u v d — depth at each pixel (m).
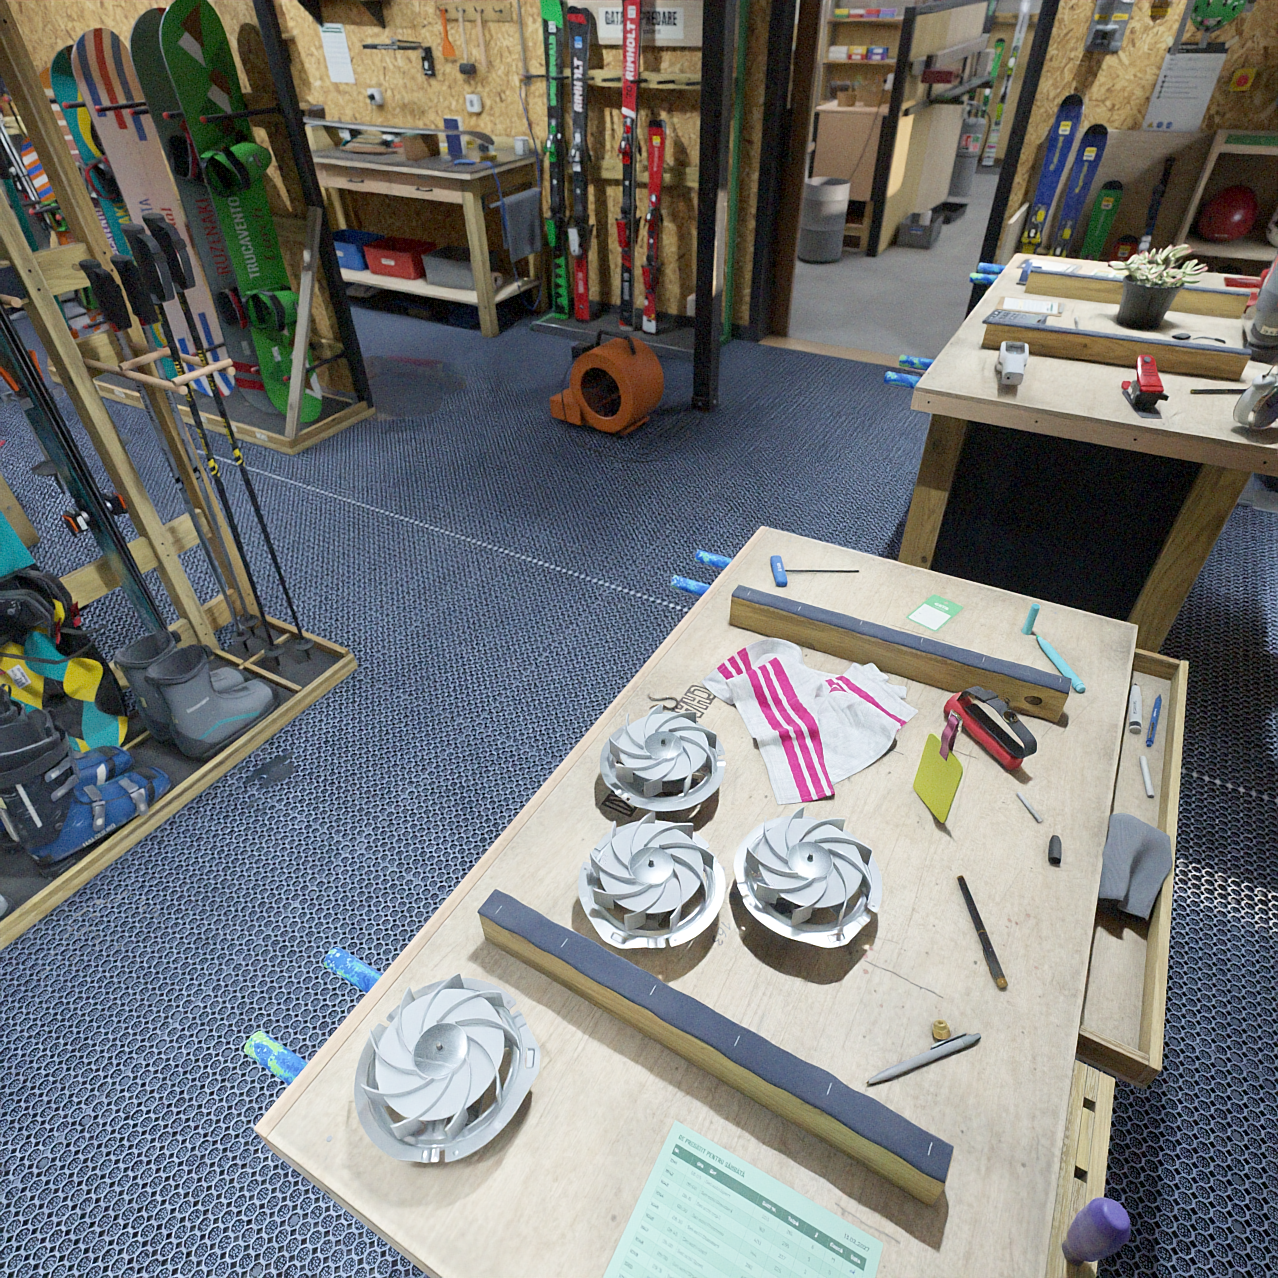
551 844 1.063
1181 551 2.050
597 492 3.487
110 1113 1.608
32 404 1.858
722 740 1.203
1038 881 1.011
